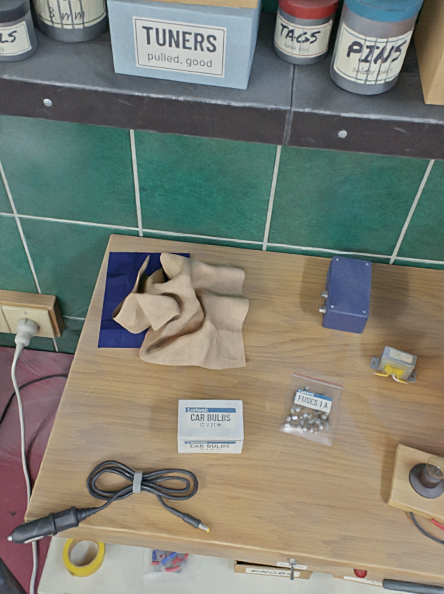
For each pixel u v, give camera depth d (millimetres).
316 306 942
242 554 786
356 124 607
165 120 629
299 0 601
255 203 933
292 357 887
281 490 771
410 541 742
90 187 948
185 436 761
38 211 1003
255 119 616
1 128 882
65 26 638
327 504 763
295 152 852
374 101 611
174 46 593
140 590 845
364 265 933
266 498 765
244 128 625
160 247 1004
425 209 904
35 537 716
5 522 1123
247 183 904
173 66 609
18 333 1172
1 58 624
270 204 933
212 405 787
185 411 781
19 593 817
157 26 580
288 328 916
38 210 1001
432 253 972
